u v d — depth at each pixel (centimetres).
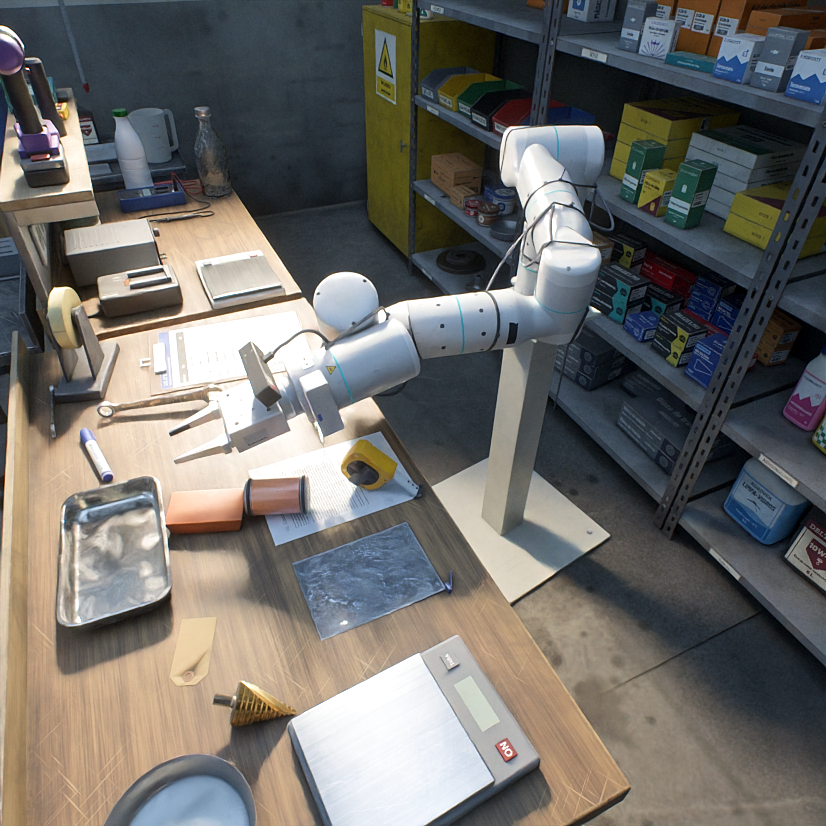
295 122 379.0
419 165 316.1
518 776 64.9
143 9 314.7
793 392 168.6
